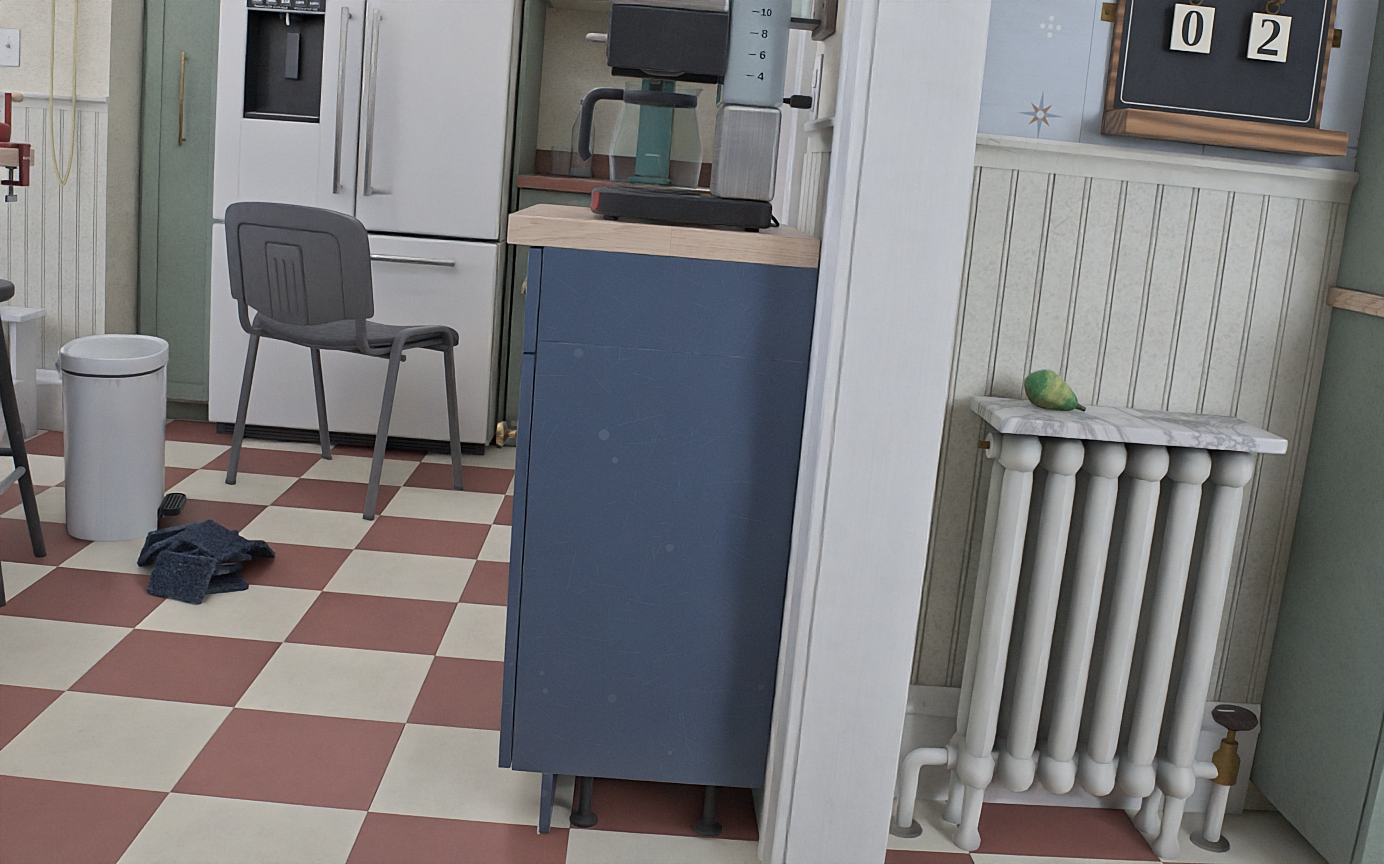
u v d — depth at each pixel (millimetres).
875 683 1638
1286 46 1787
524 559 1733
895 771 1668
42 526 2962
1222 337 1891
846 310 1557
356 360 3906
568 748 1784
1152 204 1855
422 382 3920
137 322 4098
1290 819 1874
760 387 1694
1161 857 1865
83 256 3816
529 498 1718
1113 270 1872
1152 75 1811
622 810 1899
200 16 3914
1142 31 1799
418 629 2551
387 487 3594
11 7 3683
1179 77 1812
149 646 2334
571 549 1731
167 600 2574
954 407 1906
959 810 1932
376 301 3874
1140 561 1781
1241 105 1819
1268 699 1977
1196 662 1815
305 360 3904
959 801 1933
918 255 1540
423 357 3906
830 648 1629
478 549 3106
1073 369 1898
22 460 2672
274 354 3900
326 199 3817
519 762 1787
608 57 1640
